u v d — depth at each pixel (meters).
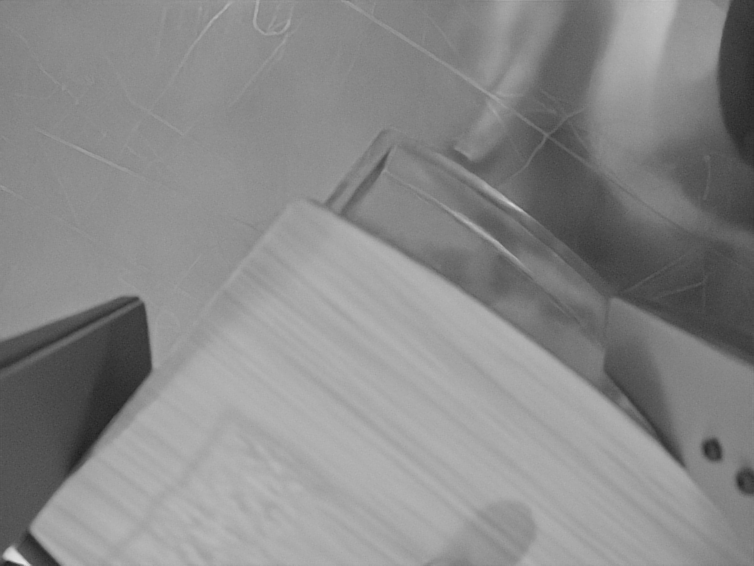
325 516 0.073
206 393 0.071
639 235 0.149
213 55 0.141
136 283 0.147
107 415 0.083
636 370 0.088
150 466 0.072
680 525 0.074
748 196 0.148
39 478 0.066
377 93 0.143
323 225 0.069
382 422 0.072
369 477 0.073
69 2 0.139
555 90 0.144
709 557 0.075
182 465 0.072
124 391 0.089
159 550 0.073
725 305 0.151
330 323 0.070
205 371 0.071
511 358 0.071
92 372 0.079
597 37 0.143
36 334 0.073
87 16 0.139
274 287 0.070
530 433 0.073
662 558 0.075
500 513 0.074
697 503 0.074
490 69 0.143
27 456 0.064
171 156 0.144
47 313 0.148
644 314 0.086
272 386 0.071
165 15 0.140
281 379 0.071
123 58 0.141
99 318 0.083
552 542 0.074
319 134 0.144
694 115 0.145
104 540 0.073
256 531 0.073
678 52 0.144
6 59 0.140
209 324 0.070
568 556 0.075
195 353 0.070
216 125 0.143
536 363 0.072
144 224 0.145
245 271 0.069
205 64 0.141
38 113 0.142
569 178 0.147
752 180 0.148
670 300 0.151
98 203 0.145
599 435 0.073
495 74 0.143
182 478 0.072
